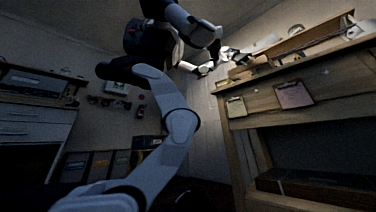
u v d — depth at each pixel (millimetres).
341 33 943
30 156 1147
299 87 532
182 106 518
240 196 554
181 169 1587
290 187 529
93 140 1514
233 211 680
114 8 1454
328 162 795
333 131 822
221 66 1704
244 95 702
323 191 468
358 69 438
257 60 930
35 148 1184
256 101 645
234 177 596
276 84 600
